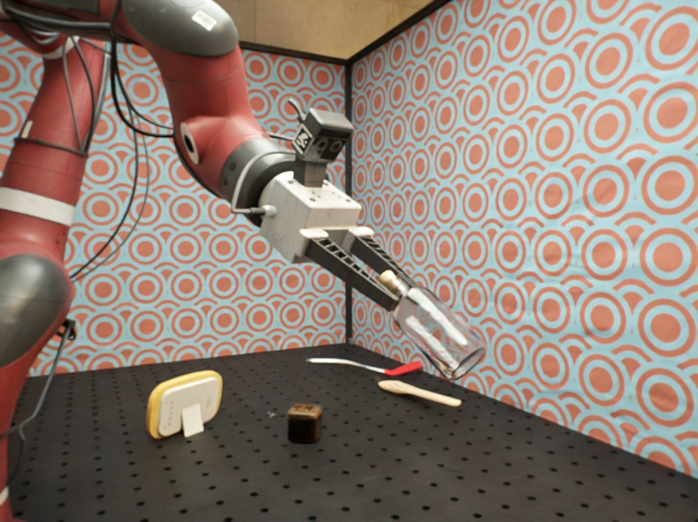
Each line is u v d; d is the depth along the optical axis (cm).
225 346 169.8
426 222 146.6
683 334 84.2
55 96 77.3
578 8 100.3
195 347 165.3
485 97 123.9
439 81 139.6
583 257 100.7
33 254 62.7
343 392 129.0
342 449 94.5
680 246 84.3
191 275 163.7
